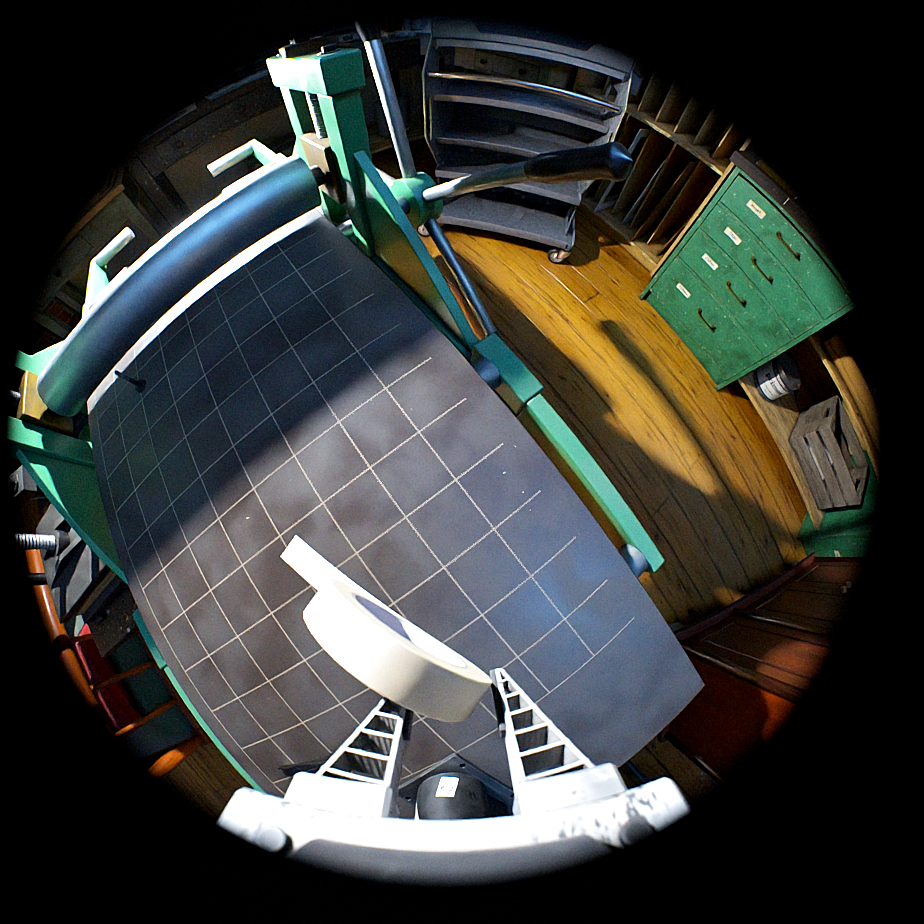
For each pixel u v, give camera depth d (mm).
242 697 202
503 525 244
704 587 1006
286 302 293
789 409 1056
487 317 511
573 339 1254
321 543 239
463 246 1375
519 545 240
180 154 712
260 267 308
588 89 797
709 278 910
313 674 213
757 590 849
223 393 270
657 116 712
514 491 250
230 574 230
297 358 277
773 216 509
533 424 310
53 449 202
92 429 262
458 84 760
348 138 205
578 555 238
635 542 263
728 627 752
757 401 1059
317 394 268
